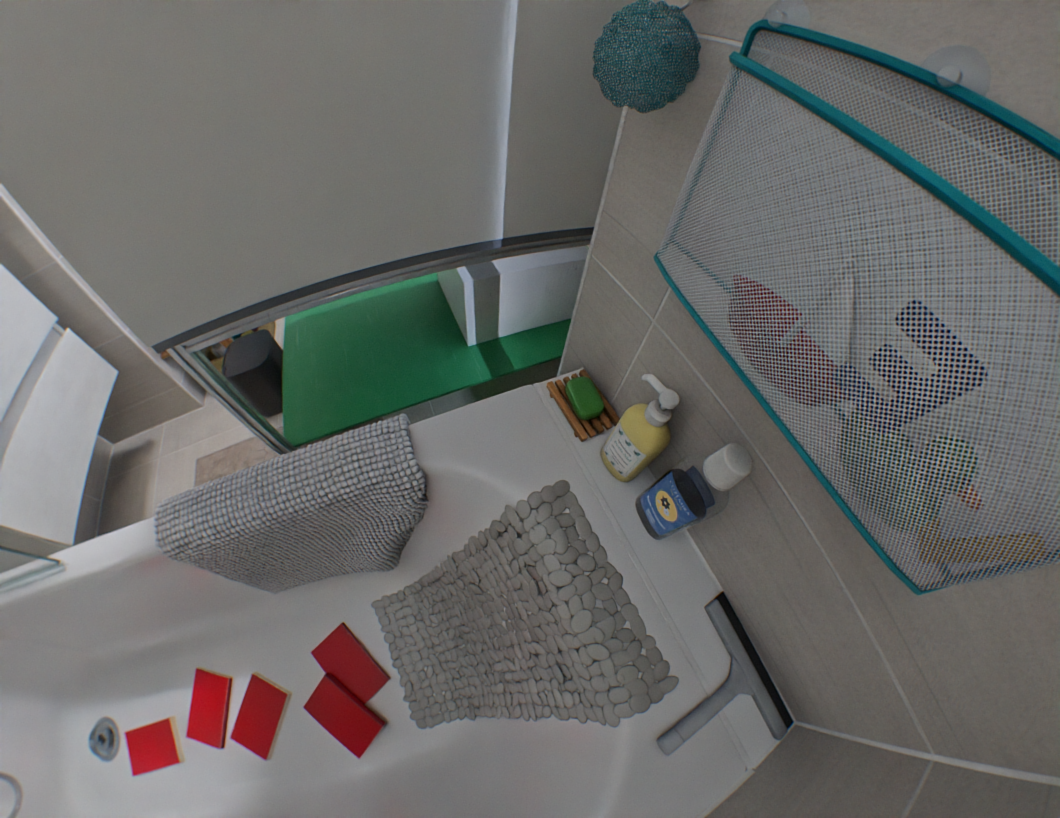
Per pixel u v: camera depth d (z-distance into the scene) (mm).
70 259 194
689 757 276
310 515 422
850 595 221
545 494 459
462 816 307
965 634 121
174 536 320
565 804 271
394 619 657
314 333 993
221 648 522
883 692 182
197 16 132
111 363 653
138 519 722
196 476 849
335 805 359
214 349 985
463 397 1190
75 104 112
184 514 340
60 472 391
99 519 672
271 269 385
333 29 207
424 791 385
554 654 408
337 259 434
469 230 509
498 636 513
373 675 567
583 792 273
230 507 362
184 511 340
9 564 272
